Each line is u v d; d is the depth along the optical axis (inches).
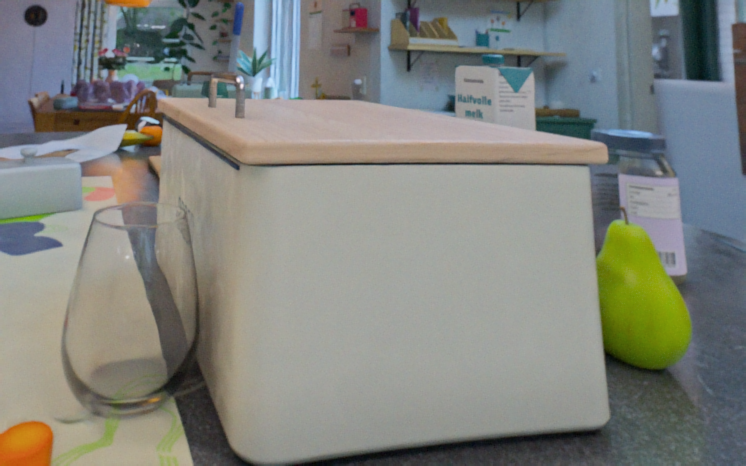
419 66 158.83
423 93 158.53
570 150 16.37
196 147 19.52
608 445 15.82
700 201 147.91
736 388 19.37
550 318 15.82
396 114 22.79
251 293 13.98
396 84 156.53
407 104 156.94
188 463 13.99
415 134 16.47
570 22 162.68
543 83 169.22
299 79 210.03
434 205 15.19
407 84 157.43
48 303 22.01
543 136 17.59
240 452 13.77
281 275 13.94
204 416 15.69
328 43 188.09
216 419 15.58
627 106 145.58
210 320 16.39
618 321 19.49
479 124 20.26
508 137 16.85
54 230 30.69
